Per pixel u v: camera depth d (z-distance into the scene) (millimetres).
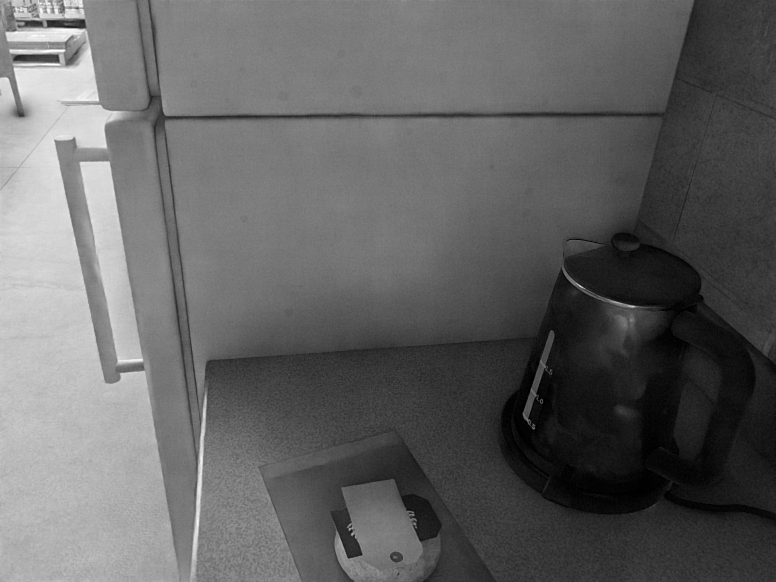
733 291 759
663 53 773
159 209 758
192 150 728
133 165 725
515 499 635
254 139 735
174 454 940
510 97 765
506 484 651
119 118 710
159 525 1679
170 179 757
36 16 7465
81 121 4571
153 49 681
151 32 672
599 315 560
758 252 718
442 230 837
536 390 633
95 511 1707
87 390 2118
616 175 844
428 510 583
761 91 701
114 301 2585
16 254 2878
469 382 788
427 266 860
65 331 2395
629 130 815
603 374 575
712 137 780
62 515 1692
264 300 841
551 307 614
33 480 1787
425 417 731
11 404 2044
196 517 600
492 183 817
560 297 596
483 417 735
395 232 826
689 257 833
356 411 734
